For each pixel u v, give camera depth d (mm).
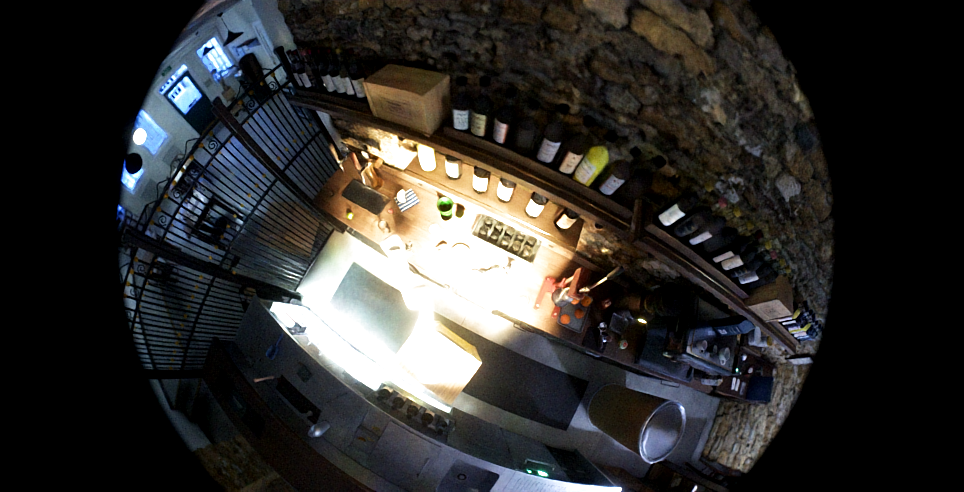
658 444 974
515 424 1794
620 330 1331
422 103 693
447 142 839
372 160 1335
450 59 732
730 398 1310
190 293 1882
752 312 601
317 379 1145
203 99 2747
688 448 1455
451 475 1089
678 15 250
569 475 1214
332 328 2061
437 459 1008
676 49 329
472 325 2190
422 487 904
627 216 735
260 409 801
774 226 441
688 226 611
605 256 1385
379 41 738
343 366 1594
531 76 643
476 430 1447
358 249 2430
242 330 1180
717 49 248
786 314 427
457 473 1099
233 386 811
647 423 1076
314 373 1158
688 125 479
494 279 1456
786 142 246
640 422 1127
